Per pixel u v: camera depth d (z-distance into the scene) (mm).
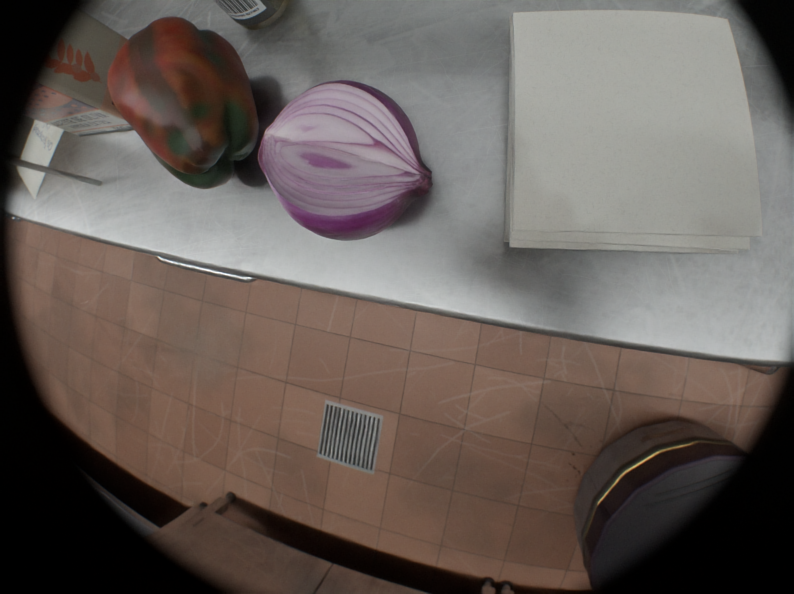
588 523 766
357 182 147
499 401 1004
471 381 1027
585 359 966
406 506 1025
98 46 192
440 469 1017
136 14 259
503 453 985
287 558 891
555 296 169
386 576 1010
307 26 217
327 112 147
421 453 1034
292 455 1121
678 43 134
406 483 1033
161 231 225
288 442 1128
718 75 129
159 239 225
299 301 1171
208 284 1257
